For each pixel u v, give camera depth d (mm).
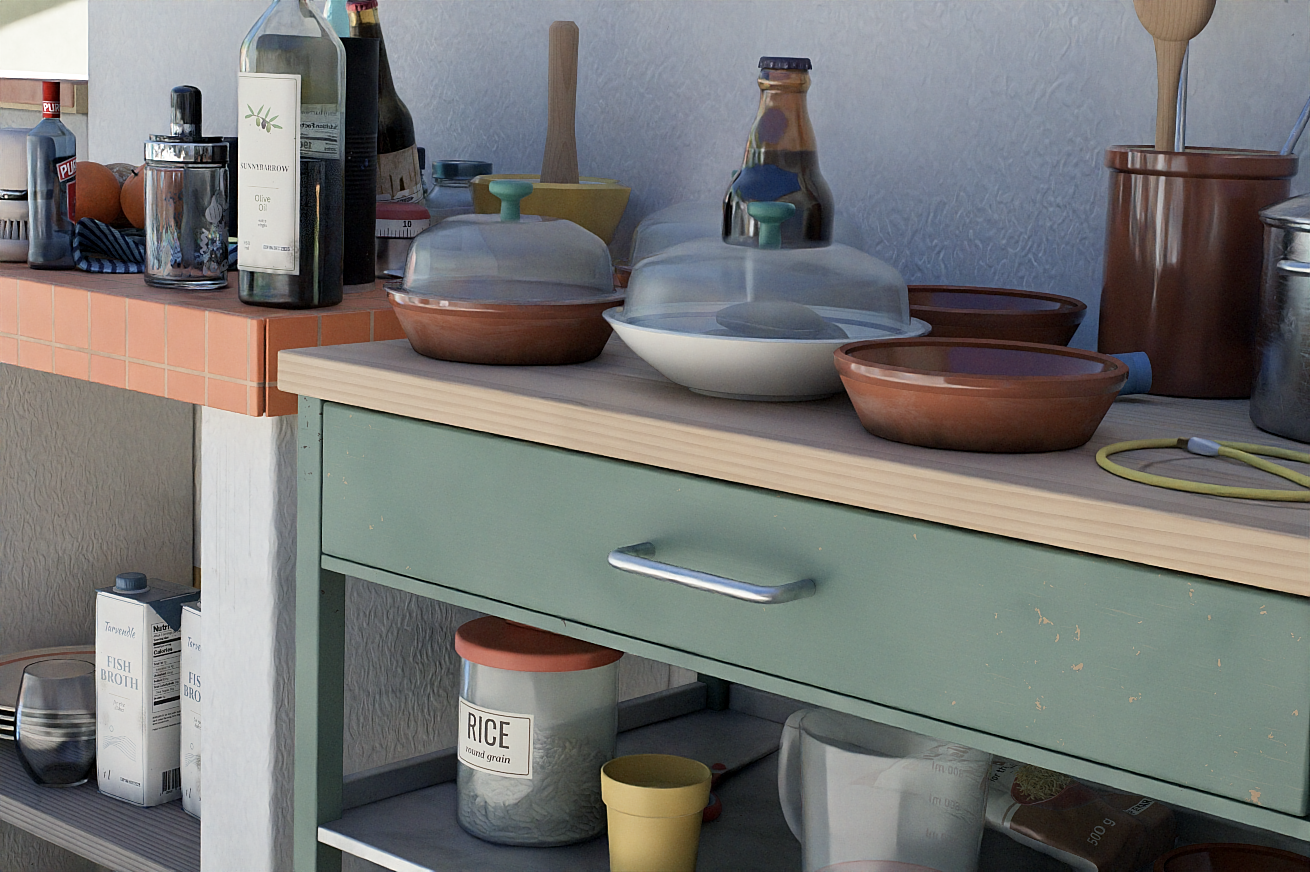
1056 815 1545
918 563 1214
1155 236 1469
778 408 1375
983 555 1185
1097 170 1703
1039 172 1738
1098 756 1149
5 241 1944
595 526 1374
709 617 1319
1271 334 1335
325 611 1571
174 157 1782
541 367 1513
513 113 2116
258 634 1714
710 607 1318
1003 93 1752
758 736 1837
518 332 1497
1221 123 1631
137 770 2015
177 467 2487
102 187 2247
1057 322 1552
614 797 1467
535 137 2100
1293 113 1593
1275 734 1081
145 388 1739
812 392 1386
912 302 1679
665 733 1836
